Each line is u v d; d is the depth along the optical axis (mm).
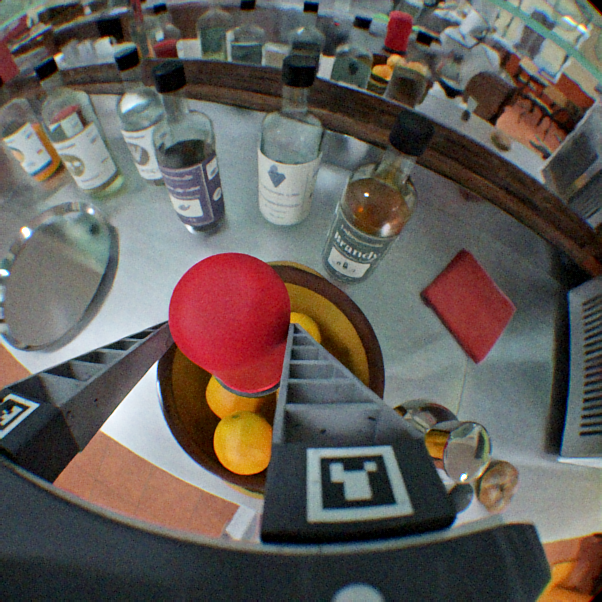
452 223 505
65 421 60
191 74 415
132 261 414
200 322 118
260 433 252
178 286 129
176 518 957
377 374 299
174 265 418
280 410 69
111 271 405
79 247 412
